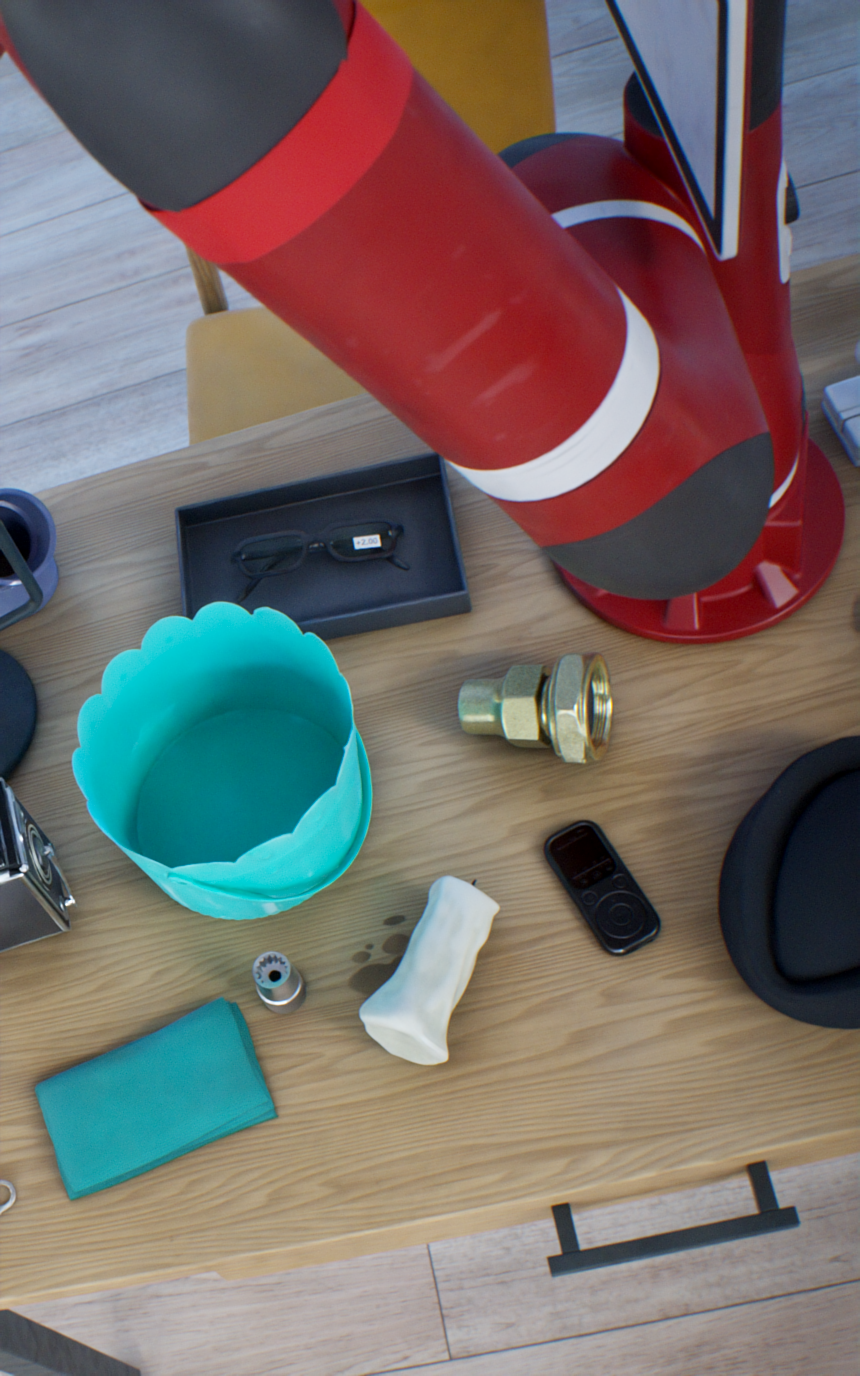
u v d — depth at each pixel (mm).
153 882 1146
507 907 1048
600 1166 958
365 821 1096
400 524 1196
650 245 775
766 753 1029
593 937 1019
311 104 528
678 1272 1589
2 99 2728
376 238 571
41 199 2581
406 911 1072
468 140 574
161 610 1243
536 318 615
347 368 645
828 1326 1516
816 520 1073
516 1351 1613
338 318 604
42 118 2670
